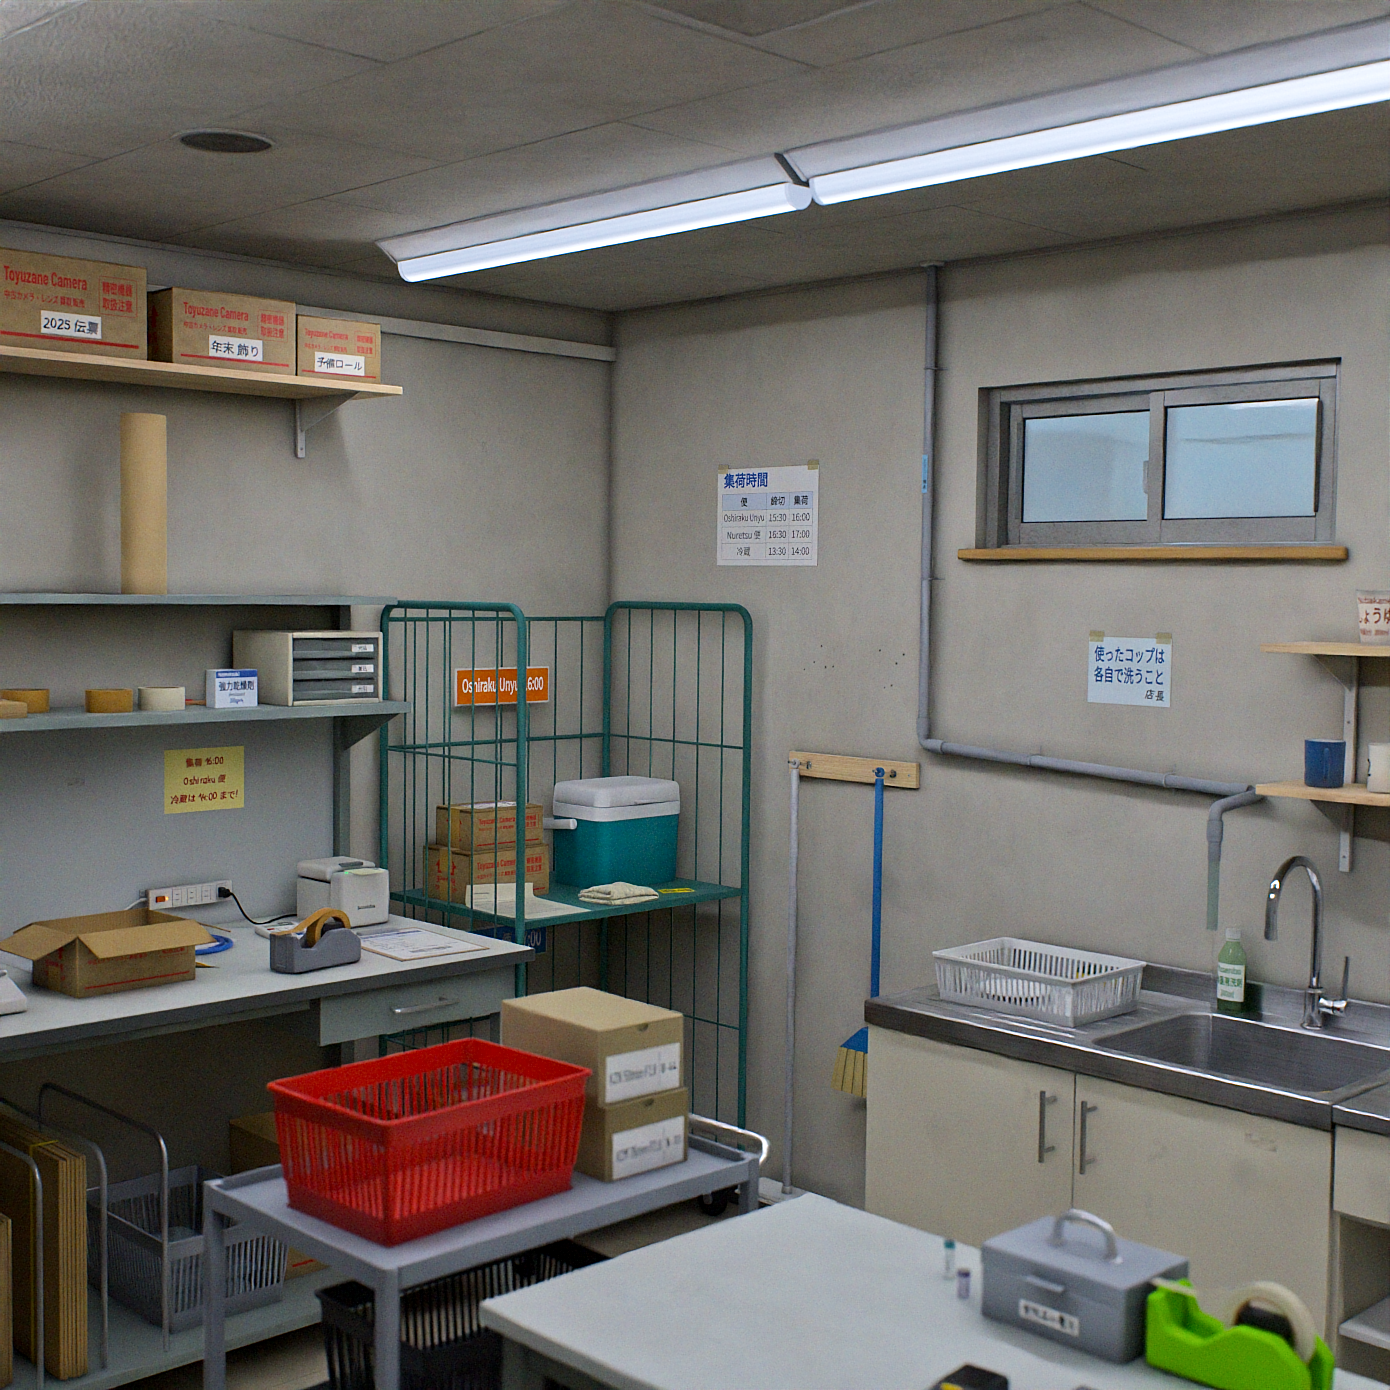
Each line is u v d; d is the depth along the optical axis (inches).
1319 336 144.72
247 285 172.43
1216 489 154.18
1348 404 143.18
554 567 200.50
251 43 103.72
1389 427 140.87
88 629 163.07
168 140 126.89
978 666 169.68
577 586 202.96
